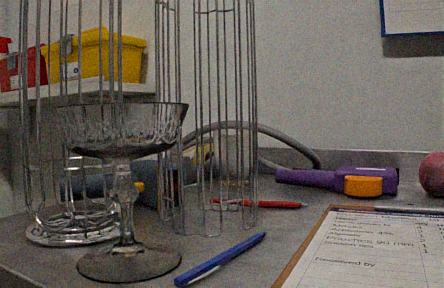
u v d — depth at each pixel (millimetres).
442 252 287
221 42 852
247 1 417
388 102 677
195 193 600
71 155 1174
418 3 601
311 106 758
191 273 269
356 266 275
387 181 531
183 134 932
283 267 293
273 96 800
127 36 869
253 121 395
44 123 1241
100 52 350
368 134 703
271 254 323
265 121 815
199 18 351
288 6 760
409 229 357
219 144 369
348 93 716
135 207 509
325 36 727
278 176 629
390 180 529
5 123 1375
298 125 777
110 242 360
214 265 291
